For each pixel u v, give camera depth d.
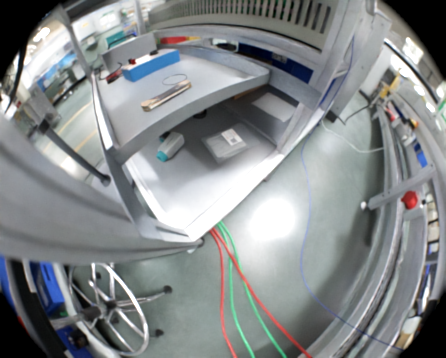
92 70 0.415
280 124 0.515
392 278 0.216
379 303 0.182
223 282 0.521
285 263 0.563
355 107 1.303
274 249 0.592
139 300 0.367
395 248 0.279
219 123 0.500
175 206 0.371
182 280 0.524
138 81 0.302
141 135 0.179
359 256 0.540
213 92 0.216
